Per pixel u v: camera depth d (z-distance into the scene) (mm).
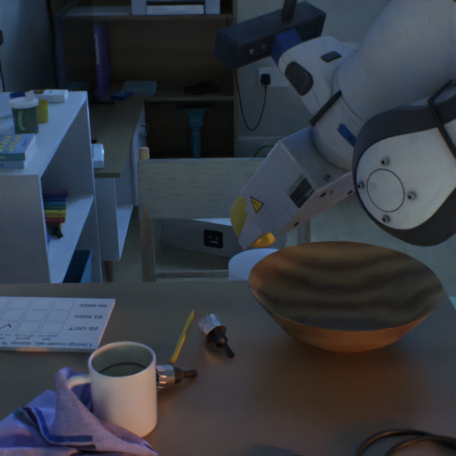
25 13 3104
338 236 3310
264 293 1206
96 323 1231
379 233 3332
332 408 1042
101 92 3635
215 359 1149
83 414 935
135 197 3286
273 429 1005
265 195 758
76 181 2658
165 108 3964
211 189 1715
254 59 733
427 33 592
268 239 848
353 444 977
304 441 983
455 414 1028
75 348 1168
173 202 1723
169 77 3903
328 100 685
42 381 1105
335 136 690
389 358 1146
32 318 1247
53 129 2182
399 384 1089
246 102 3988
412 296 1212
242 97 3978
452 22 579
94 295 1327
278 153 724
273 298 1222
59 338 1193
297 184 721
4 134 2010
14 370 1130
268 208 762
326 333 1067
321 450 967
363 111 660
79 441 933
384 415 1027
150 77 3902
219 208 1727
